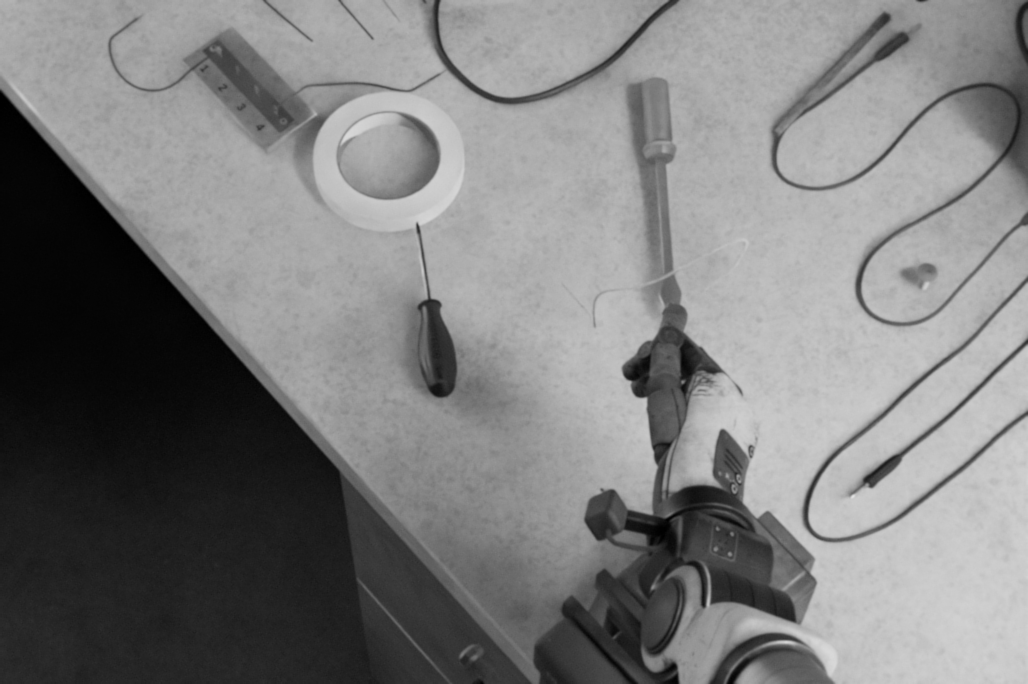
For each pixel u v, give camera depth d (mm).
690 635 1234
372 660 2432
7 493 2587
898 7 1816
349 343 1674
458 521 1613
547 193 1733
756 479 1632
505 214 1725
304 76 1777
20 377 2653
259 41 1791
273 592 2541
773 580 1473
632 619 1435
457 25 1800
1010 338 1686
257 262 1703
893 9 1815
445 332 1656
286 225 1717
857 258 1713
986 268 1712
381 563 2072
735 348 1678
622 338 1680
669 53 1792
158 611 2528
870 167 1745
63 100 1764
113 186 1730
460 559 1601
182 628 2520
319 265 1703
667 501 1342
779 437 1647
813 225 1725
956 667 1571
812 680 1142
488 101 1769
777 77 1784
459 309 1688
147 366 2662
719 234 1720
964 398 1663
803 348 1679
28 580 2541
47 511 2578
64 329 2682
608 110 1767
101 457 2609
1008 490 1631
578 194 1734
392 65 1783
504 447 1639
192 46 1788
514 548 1605
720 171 1745
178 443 2619
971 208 1735
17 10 1801
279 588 2543
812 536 1613
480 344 1676
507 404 1655
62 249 2729
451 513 1616
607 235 1718
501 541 1607
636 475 1632
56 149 1780
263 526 2576
